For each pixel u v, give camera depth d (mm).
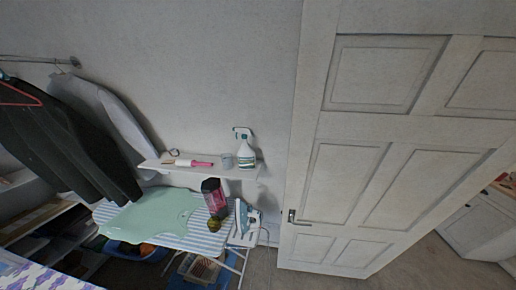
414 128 432
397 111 423
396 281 1168
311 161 566
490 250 1186
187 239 732
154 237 736
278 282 1161
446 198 574
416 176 538
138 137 742
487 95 364
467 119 399
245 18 481
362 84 388
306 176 614
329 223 782
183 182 1070
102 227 765
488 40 311
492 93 360
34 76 748
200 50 557
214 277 1097
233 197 1074
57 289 611
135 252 1306
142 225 790
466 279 1169
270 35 497
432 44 329
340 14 312
